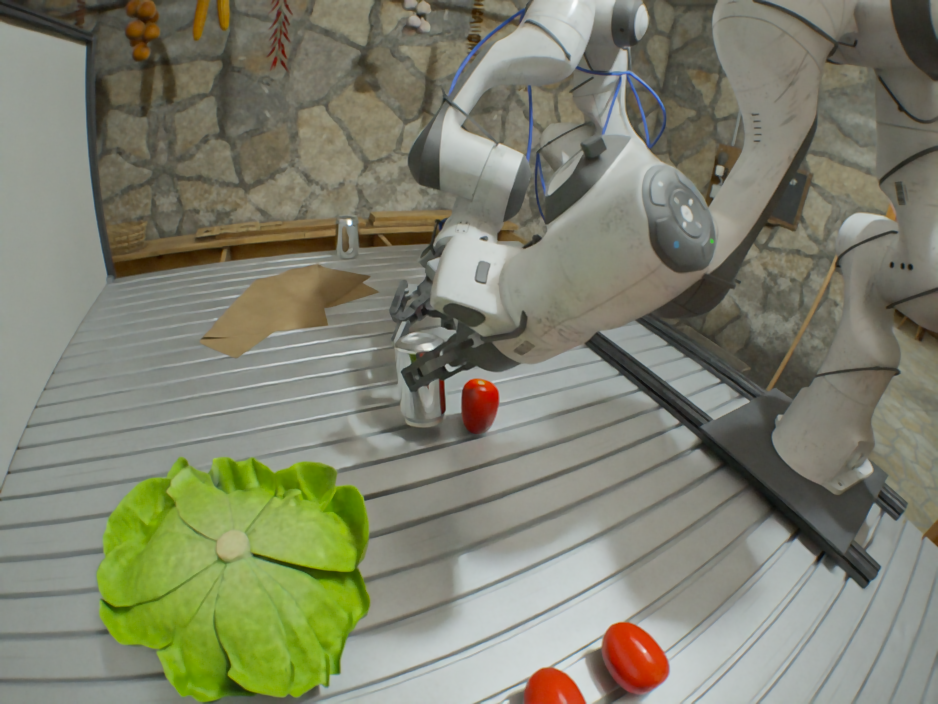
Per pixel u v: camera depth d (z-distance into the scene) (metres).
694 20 1.814
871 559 0.379
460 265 0.319
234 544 0.283
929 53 0.175
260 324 0.764
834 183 1.436
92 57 0.563
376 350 0.750
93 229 0.754
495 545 0.435
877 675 0.260
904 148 0.291
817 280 1.621
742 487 0.541
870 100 1.146
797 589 0.397
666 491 0.526
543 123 2.004
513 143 1.996
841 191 1.416
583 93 0.753
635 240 0.219
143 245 1.346
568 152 0.867
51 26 0.353
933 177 0.277
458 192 0.587
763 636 0.337
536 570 0.424
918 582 0.358
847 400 0.455
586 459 0.568
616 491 0.521
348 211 1.818
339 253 1.100
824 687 0.268
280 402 0.590
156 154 1.284
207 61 1.195
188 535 0.289
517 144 2.008
